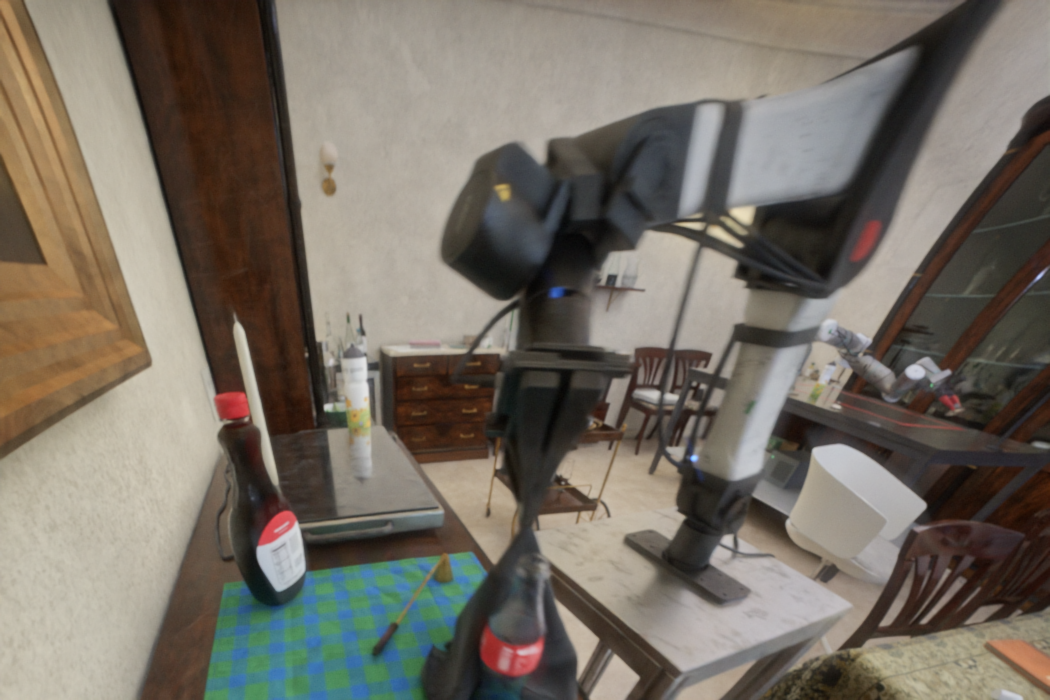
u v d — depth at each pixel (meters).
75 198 0.311
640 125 0.178
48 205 0.289
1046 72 1.894
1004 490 1.904
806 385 2.573
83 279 0.342
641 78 2.098
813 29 2.034
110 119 0.497
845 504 1.286
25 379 0.237
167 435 0.641
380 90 2.021
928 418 2.100
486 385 0.273
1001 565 1.081
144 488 0.527
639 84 2.119
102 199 0.461
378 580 0.557
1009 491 1.886
